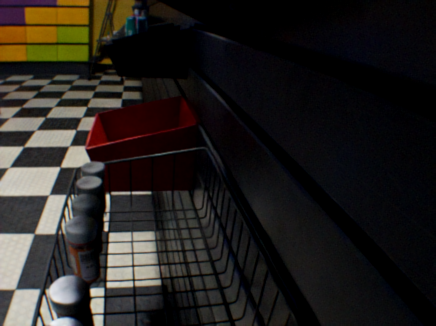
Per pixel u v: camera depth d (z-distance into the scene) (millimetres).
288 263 233
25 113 2453
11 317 834
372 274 146
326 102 186
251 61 304
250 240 303
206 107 488
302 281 213
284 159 276
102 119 699
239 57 338
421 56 117
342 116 171
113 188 564
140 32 751
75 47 3742
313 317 206
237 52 344
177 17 821
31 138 2014
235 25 323
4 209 1294
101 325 874
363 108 154
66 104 2765
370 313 146
